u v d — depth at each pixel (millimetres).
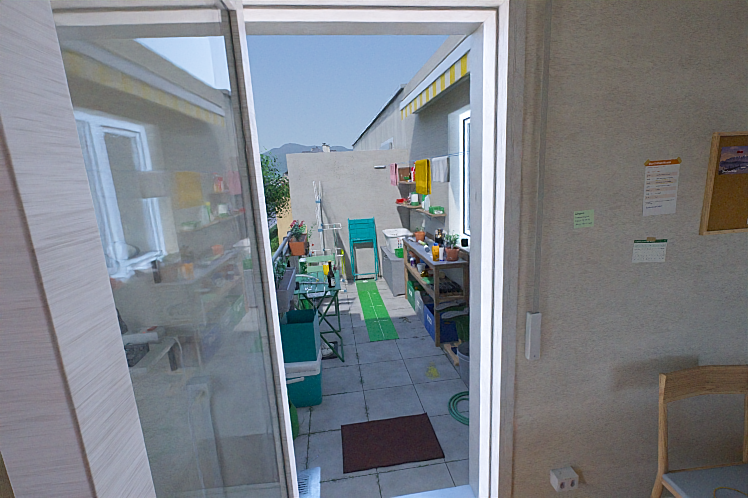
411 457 2105
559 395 1520
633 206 1392
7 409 306
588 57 1252
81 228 339
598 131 1311
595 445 1602
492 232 1392
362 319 4169
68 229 323
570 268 1407
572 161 1320
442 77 2981
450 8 1210
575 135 1302
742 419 1697
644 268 1455
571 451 1590
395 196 5587
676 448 1674
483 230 1499
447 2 1179
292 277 2607
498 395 1478
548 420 1538
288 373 2568
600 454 1617
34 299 291
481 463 1729
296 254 4007
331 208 5485
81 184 343
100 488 339
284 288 2409
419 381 2886
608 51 1258
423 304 3867
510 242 1337
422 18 1293
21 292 289
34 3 303
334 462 2116
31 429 312
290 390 2593
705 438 1688
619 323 1491
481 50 1388
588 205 1364
